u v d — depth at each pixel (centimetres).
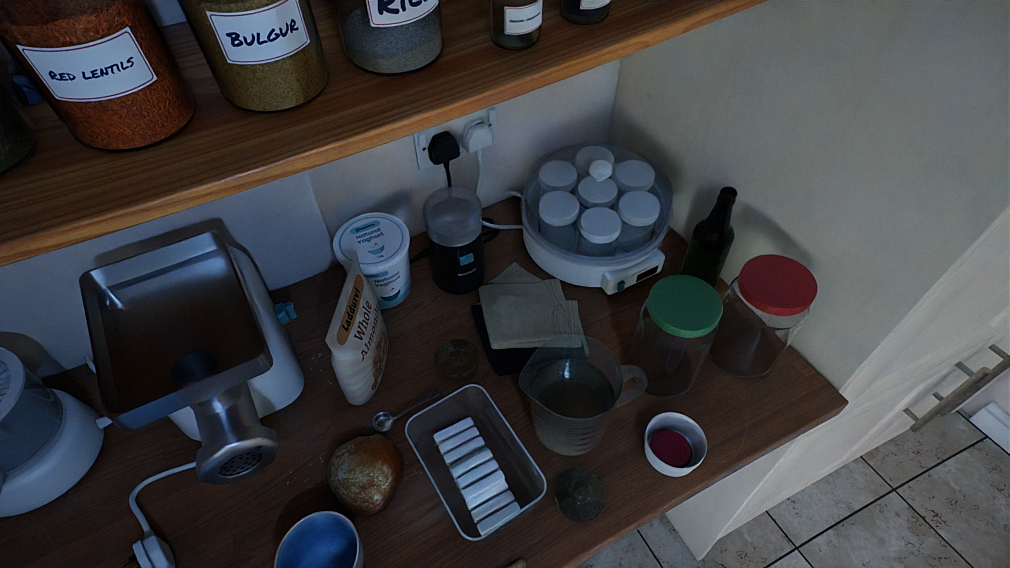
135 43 52.8
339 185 99.0
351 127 60.3
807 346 96.3
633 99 110.5
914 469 180.4
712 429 90.7
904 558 167.0
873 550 168.0
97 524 85.4
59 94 53.2
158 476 88.3
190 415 84.1
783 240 91.8
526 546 81.6
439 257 99.2
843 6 71.3
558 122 113.1
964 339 110.7
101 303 75.1
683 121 100.9
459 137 102.7
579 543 81.7
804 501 175.0
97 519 85.8
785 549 167.8
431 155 100.7
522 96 104.6
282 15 55.1
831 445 135.2
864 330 85.8
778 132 85.1
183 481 88.3
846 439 138.8
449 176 104.6
